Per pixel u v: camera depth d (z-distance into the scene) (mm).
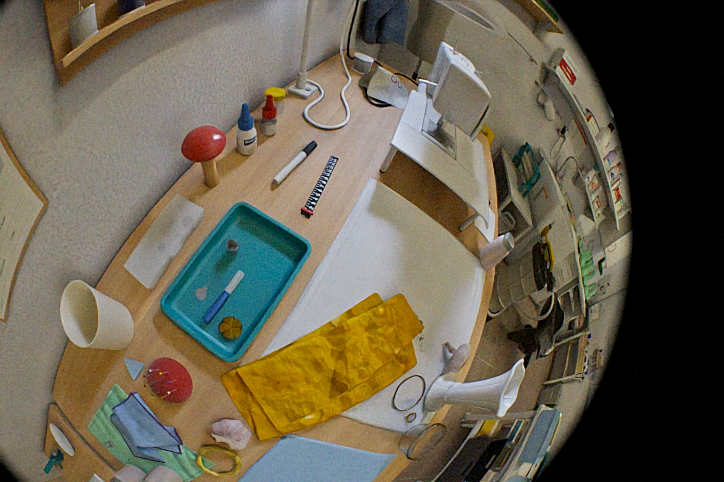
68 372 257
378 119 545
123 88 218
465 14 101
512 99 653
